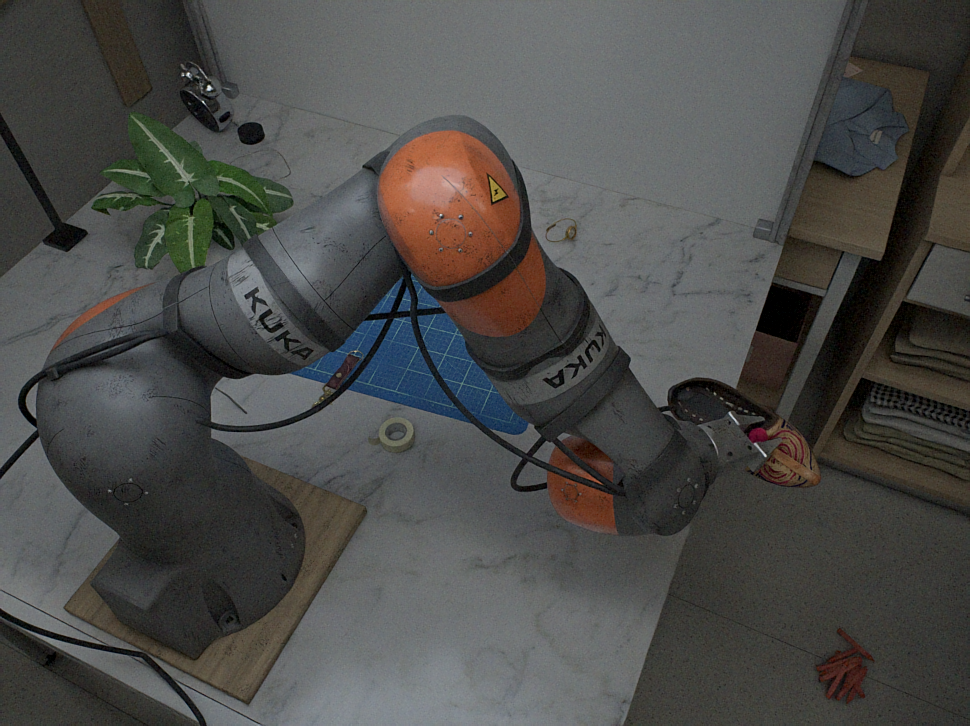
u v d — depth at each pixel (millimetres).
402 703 1042
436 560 1165
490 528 1195
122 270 1561
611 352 852
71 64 2019
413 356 1403
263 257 770
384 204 716
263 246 779
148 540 919
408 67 1664
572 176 1687
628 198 1654
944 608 1991
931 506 2165
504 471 1255
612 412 841
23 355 1432
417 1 1542
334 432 1310
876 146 1751
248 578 1059
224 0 1744
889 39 1945
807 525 2140
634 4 1367
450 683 1056
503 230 702
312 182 1714
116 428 790
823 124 1347
